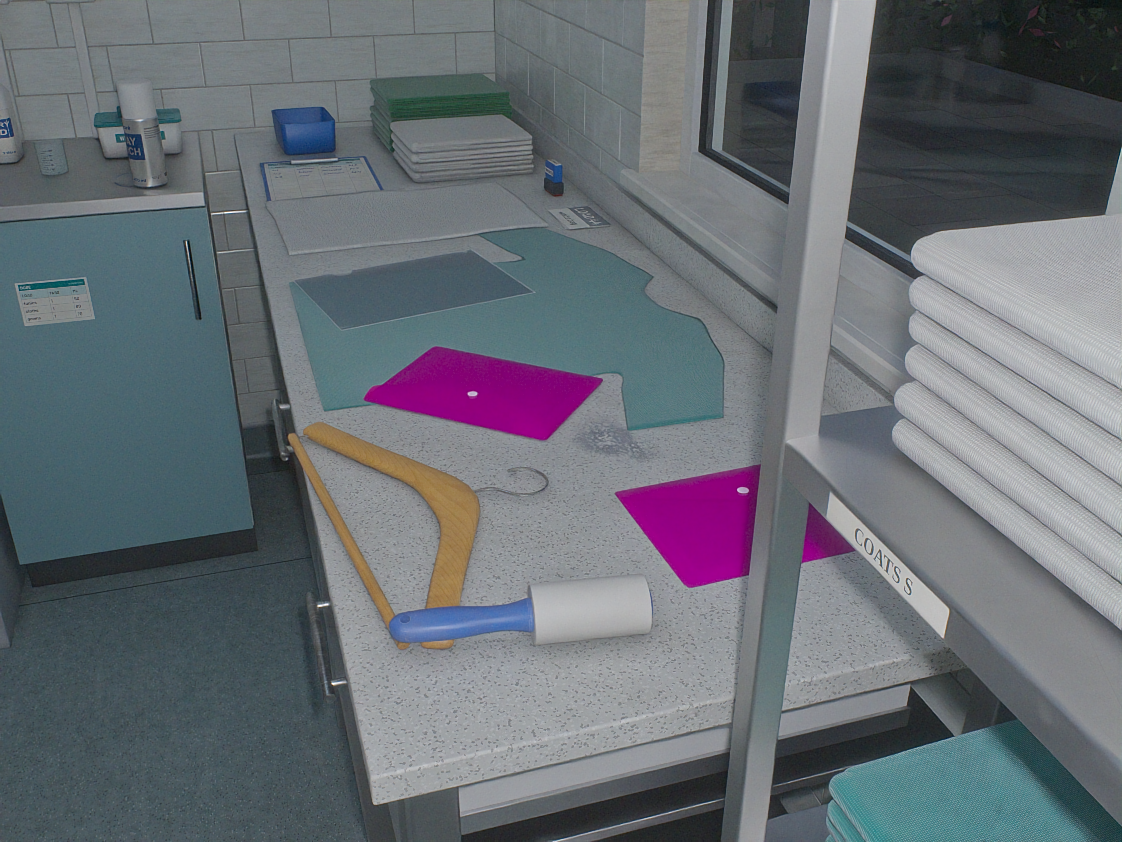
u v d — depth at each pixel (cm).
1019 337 52.3
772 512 67.1
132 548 251.6
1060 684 45.8
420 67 268.1
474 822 95.9
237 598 245.6
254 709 214.2
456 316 158.4
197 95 255.4
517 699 87.9
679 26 180.5
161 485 240.3
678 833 157.8
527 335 152.5
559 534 109.0
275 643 231.9
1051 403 51.1
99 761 201.7
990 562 53.6
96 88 248.1
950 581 52.2
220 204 268.1
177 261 219.7
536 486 117.1
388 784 81.2
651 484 117.7
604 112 202.6
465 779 83.4
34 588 248.1
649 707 87.2
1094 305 50.0
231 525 250.0
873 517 57.1
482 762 83.1
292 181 219.9
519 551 106.3
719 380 140.4
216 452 240.8
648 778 100.3
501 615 92.2
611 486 117.2
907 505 58.2
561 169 211.6
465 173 223.0
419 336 151.8
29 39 239.7
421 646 93.0
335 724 210.8
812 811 84.4
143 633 234.4
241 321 282.9
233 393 238.0
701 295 167.3
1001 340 53.0
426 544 107.2
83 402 226.7
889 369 120.0
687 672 91.0
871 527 56.7
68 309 217.2
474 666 91.4
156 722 210.8
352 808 192.5
